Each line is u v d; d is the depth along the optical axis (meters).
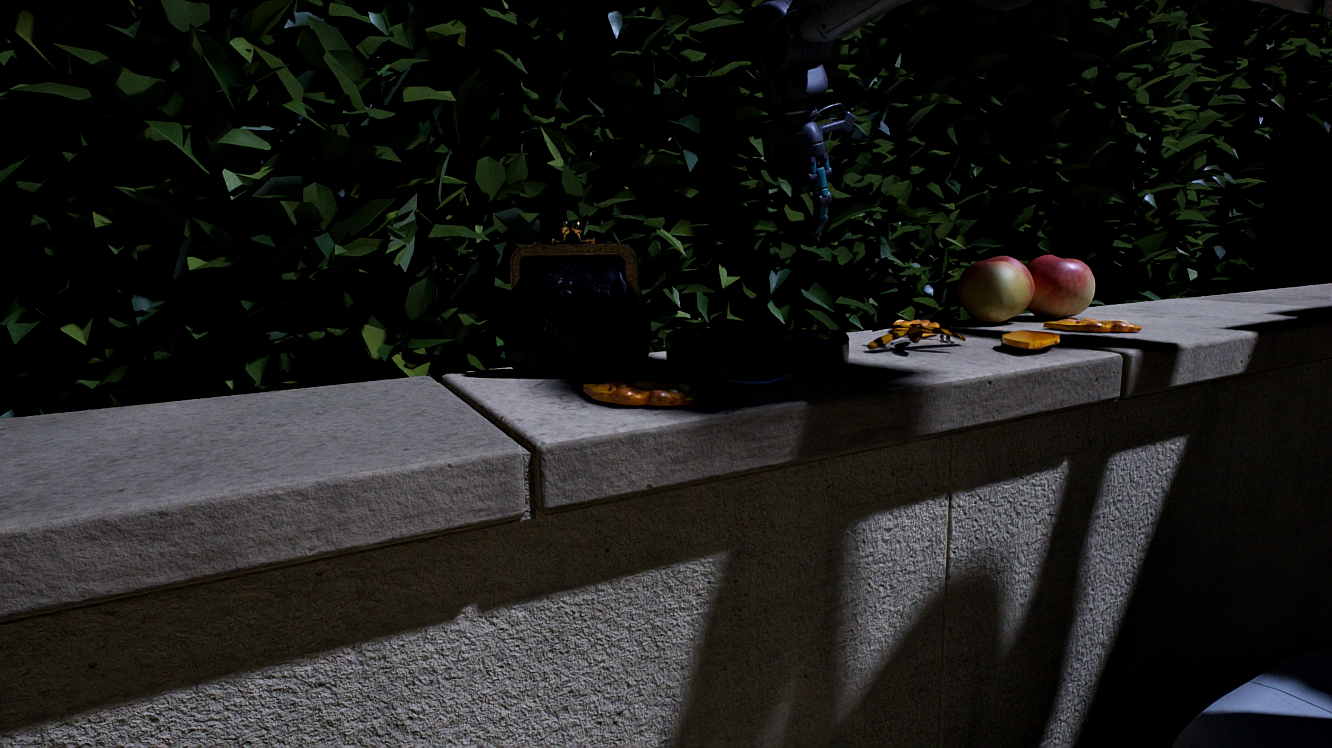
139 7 0.697
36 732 0.357
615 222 0.881
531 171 0.909
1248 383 0.853
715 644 0.544
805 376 0.602
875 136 1.120
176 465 0.395
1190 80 1.275
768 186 0.999
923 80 1.199
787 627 0.574
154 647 0.376
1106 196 1.321
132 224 0.799
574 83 1.004
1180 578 0.843
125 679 0.372
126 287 0.770
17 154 0.646
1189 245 1.469
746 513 0.540
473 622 0.454
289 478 0.371
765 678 0.571
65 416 0.513
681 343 0.646
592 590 0.489
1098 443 0.732
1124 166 1.379
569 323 0.600
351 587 0.417
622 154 0.966
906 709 0.653
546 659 0.480
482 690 0.463
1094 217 1.395
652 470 0.463
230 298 0.735
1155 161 1.458
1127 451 0.758
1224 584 0.894
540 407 0.512
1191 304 1.066
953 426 0.587
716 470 0.486
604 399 0.513
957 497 0.646
